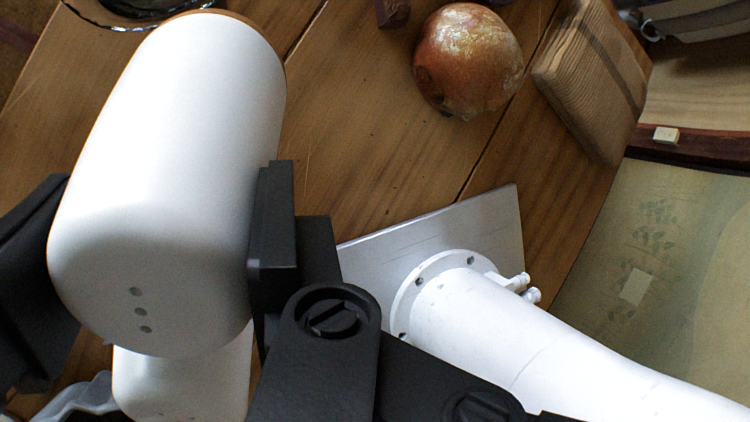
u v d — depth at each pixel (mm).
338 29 315
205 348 75
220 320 69
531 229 423
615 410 165
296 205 333
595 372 198
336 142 334
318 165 333
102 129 68
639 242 1173
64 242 52
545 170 414
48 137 248
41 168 251
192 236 59
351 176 344
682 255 1001
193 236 59
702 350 823
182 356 76
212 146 72
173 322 67
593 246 1346
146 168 60
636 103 404
